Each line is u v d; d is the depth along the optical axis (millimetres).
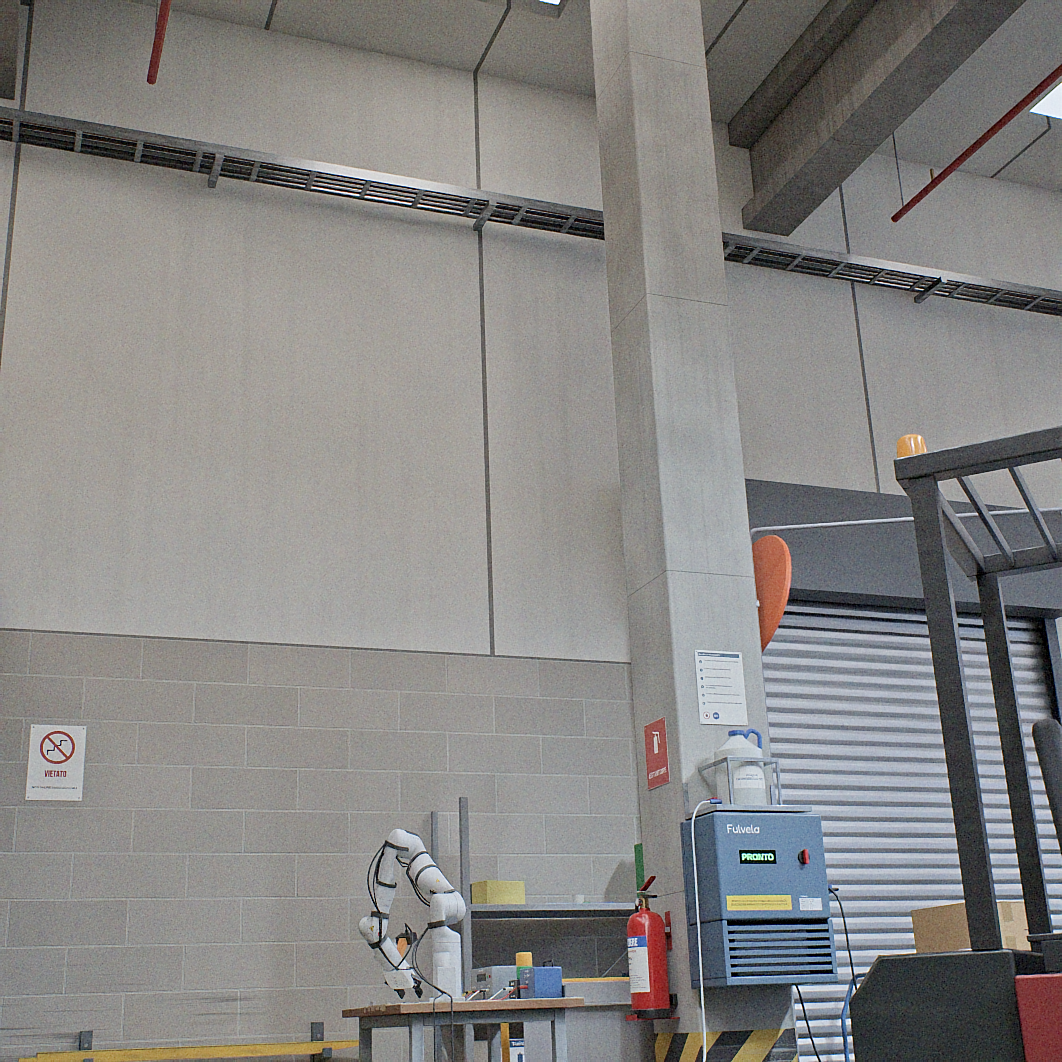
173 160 7454
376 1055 6473
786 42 8324
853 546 7976
